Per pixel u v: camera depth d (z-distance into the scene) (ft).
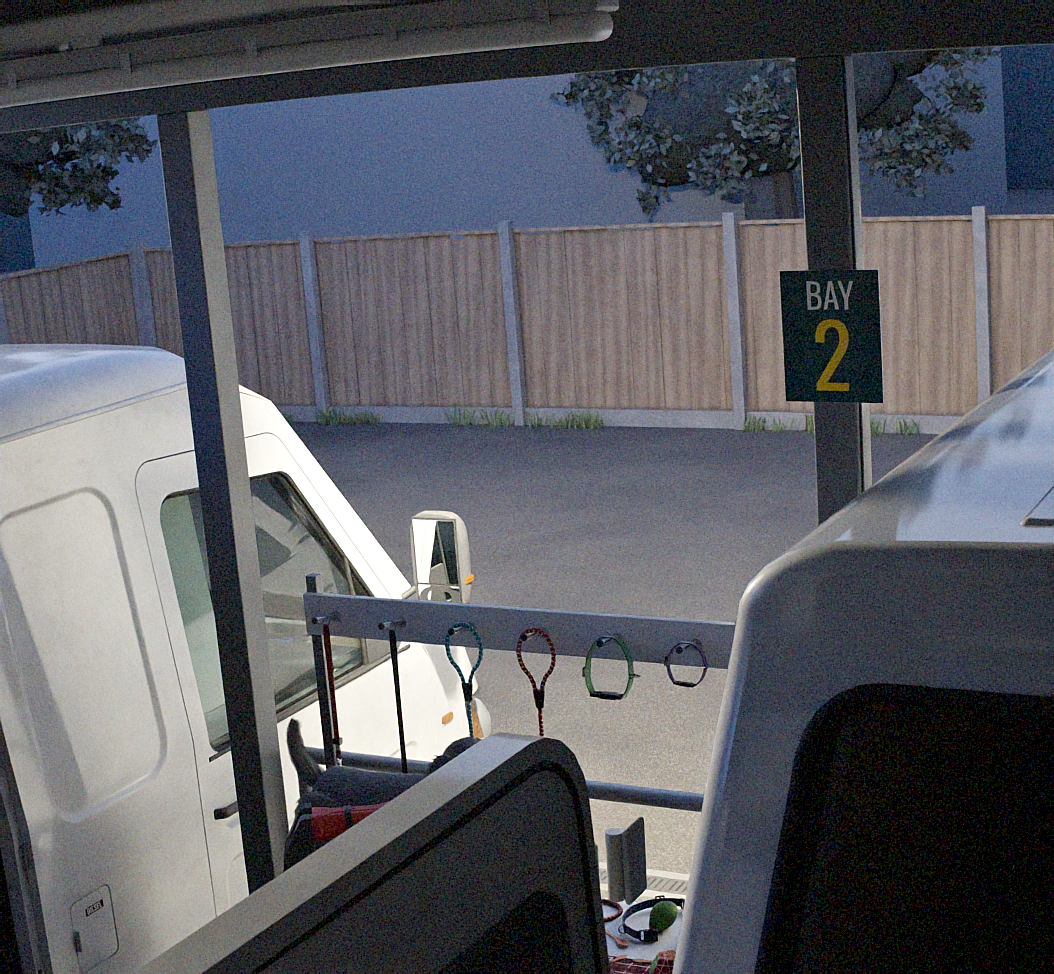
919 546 7.227
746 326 53.508
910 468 8.724
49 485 14.921
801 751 7.468
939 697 7.163
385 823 5.763
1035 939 14.245
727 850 7.697
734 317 53.211
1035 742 13.369
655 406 55.820
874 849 9.322
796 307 11.524
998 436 9.123
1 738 14.385
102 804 15.308
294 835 12.223
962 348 50.258
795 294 11.502
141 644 15.805
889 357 51.465
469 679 13.608
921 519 7.611
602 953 6.972
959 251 49.506
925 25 10.550
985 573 7.047
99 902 15.323
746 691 7.658
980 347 49.558
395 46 9.432
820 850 8.344
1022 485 7.987
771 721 7.594
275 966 5.151
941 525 7.464
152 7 1.390
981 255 48.798
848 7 10.765
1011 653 7.067
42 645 14.821
